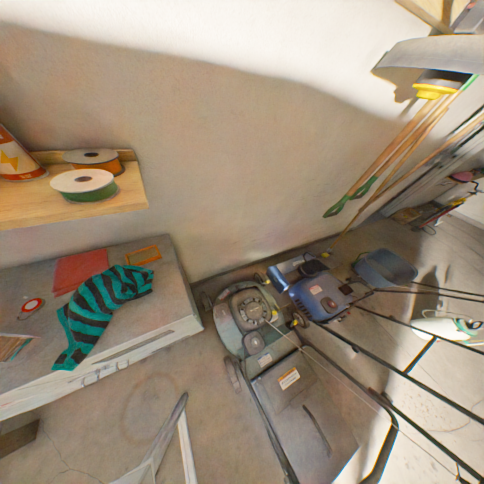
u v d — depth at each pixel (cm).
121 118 35.4
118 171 36.5
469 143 182.1
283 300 146.3
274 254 172.0
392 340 134.5
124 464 77.6
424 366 124.1
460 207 303.3
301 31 36.2
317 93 49.2
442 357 130.4
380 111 66.5
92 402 89.7
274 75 40.8
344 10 36.3
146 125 38.2
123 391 94.1
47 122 31.4
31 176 30.4
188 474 66.9
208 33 30.8
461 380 120.9
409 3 38.6
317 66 43.2
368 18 39.4
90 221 52.1
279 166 67.9
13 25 22.8
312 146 66.5
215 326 117.8
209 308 122.5
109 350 44.5
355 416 99.8
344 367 116.8
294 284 137.1
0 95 26.9
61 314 45.0
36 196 28.0
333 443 74.5
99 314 44.2
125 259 60.4
